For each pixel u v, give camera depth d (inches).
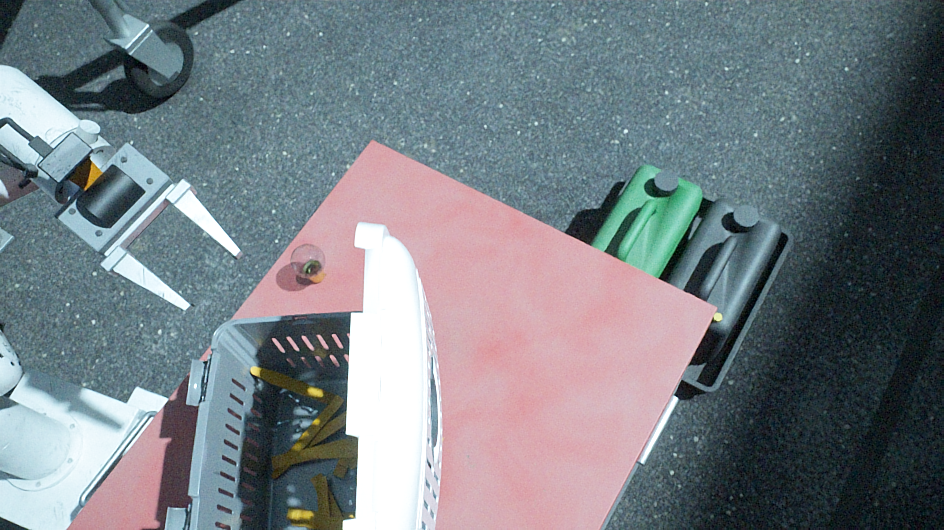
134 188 28.81
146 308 70.94
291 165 76.41
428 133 76.59
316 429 37.97
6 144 28.79
